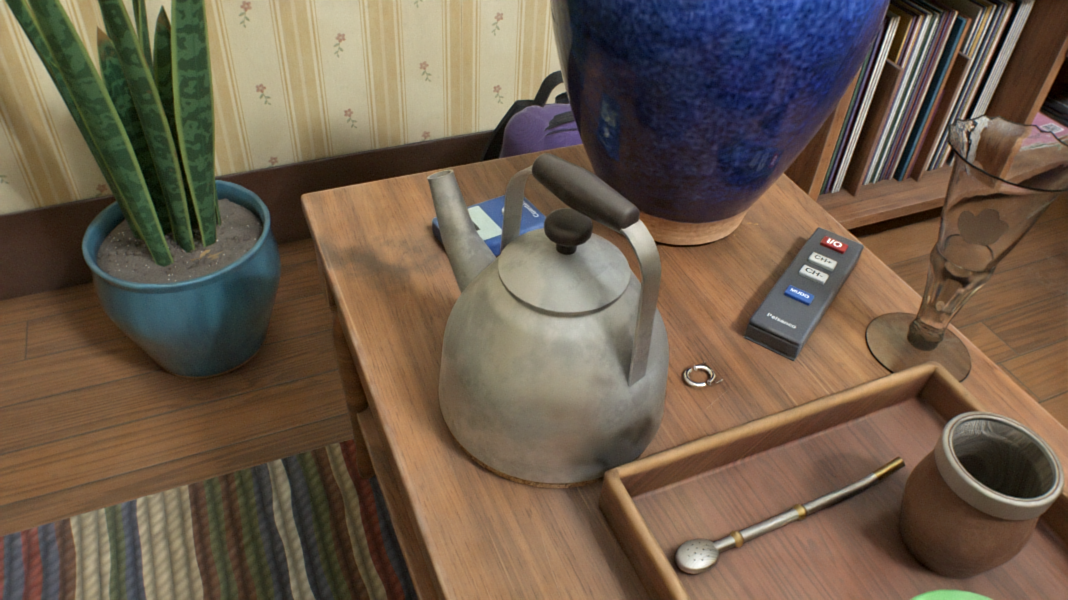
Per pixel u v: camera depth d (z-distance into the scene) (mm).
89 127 919
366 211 811
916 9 1233
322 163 1392
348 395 980
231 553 1001
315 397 1203
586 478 572
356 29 1271
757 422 585
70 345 1249
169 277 1086
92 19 1108
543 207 834
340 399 1203
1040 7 1303
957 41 1270
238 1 1172
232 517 1039
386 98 1368
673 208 741
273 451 1126
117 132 926
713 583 525
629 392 546
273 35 1224
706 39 584
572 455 555
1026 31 1336
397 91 1368
